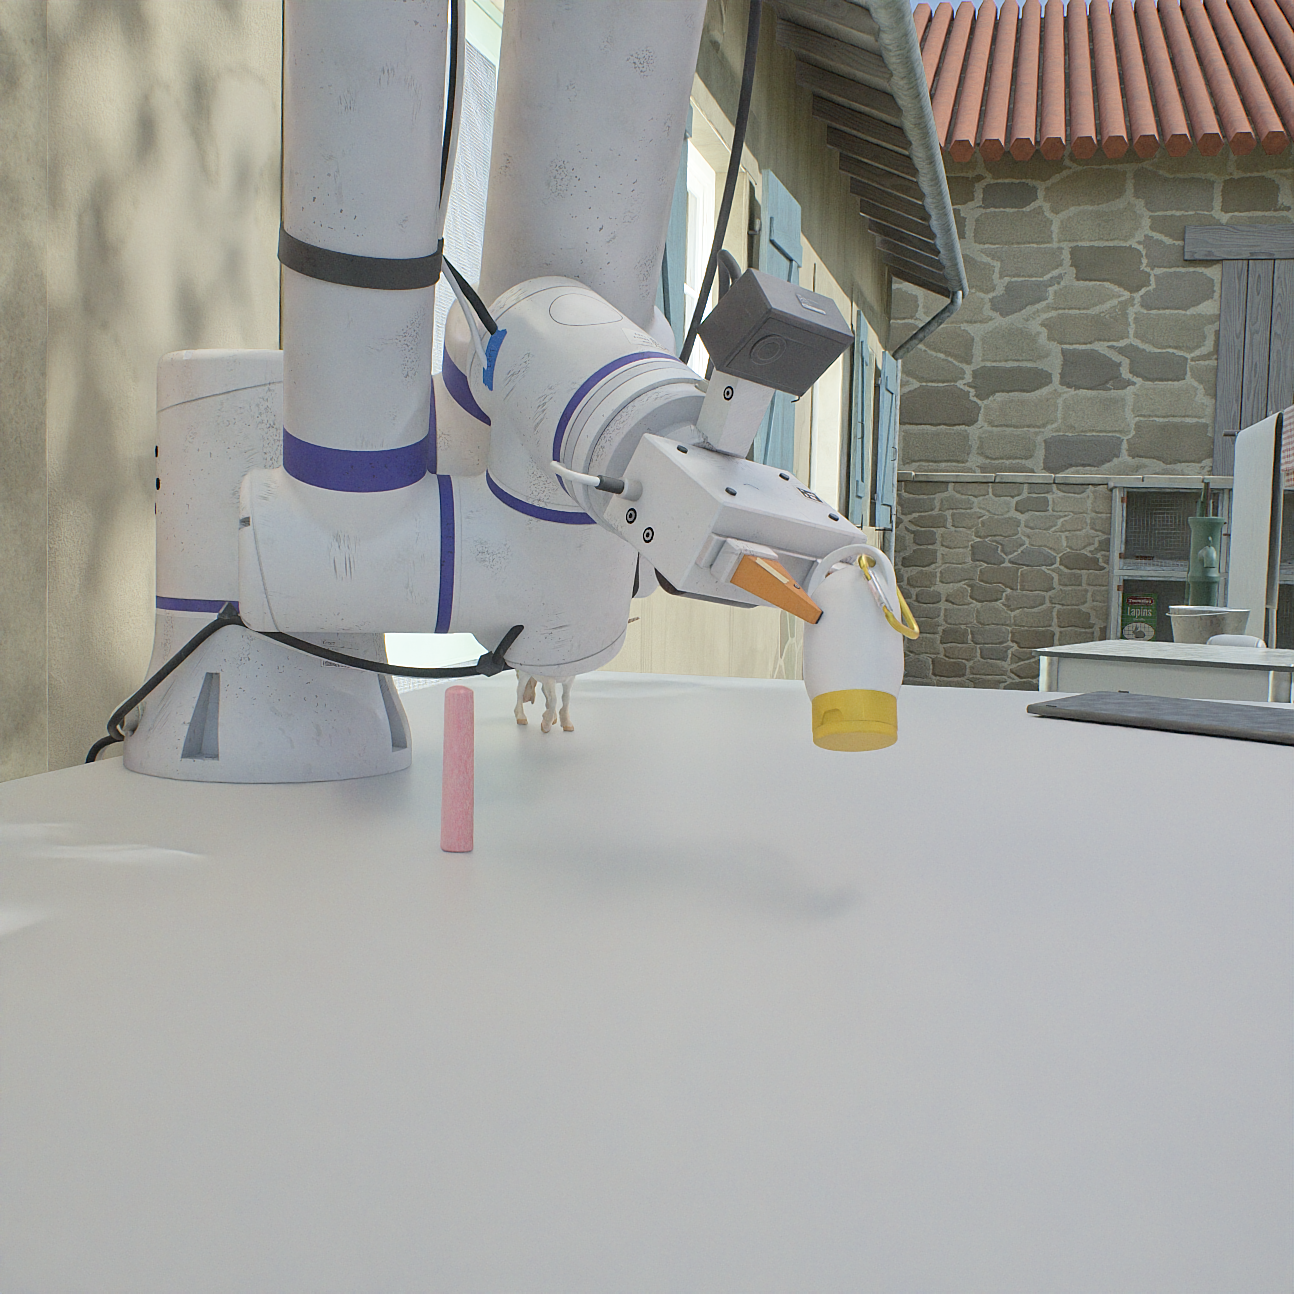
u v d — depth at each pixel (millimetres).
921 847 910
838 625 785
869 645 774
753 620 6207
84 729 1763
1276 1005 612
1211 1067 537
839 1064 531
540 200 987
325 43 847
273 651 1090
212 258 1996
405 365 937
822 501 892
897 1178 437
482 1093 495
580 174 970
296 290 917
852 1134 469
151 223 1855
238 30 2038
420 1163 439
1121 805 1075
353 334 915
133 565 1847
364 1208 409
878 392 11060
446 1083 503
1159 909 770
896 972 645
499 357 958
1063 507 11491
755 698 1725
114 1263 375
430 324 948
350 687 1115
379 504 967
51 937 666
